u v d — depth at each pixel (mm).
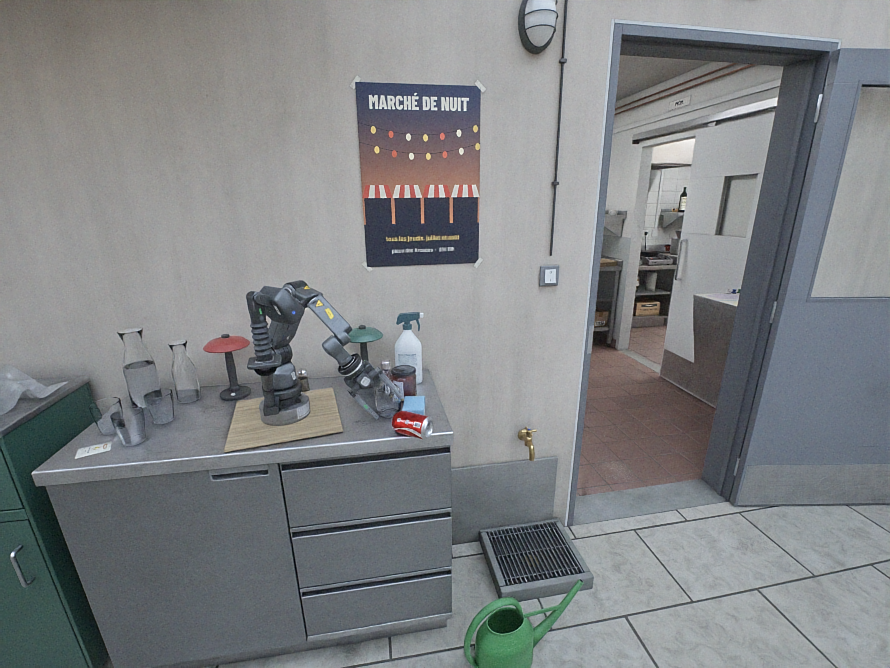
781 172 1818
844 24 1562
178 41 1231
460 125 1436
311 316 1545
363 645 1516
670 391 3542
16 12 1143
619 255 4420
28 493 1167
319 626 1379
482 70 1398
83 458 1103
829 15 1542
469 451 1841
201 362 1525
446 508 1326
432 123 1419
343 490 1238
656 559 1866
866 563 1812
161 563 1207
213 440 1187
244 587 1281
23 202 1282
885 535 1962
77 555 1154
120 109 1255
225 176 1360
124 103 1253
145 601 1236
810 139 1685
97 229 1340
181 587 1243
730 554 1883
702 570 1804
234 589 1277
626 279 4326
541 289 1671
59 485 1086
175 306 1452
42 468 1060
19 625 1270
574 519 2116
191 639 1306
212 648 1331
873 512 2111
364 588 1364
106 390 1495
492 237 1574
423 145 1435
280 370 1234
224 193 1374
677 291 3536
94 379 1477
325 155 1393
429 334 1646
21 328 1386
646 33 1451
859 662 1414
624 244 4319
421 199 1487
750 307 2020
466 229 1545
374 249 1509
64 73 1204
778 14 1509
